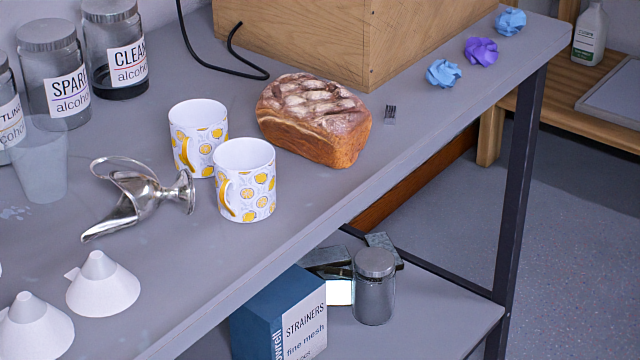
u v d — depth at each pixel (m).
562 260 2.553
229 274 1.136
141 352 1.029
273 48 1.589
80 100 1.398
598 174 2.892
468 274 2.509
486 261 2.553
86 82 1.408
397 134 1.397
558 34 1.670
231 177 1.177
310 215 1.233
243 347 1.868
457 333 1.984
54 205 1.258
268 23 1.569
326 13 1.475
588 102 2.736
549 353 2.264
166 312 1.082
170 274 1.138
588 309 2.391
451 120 1.429
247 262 1.155
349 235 2.266
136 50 1.453
